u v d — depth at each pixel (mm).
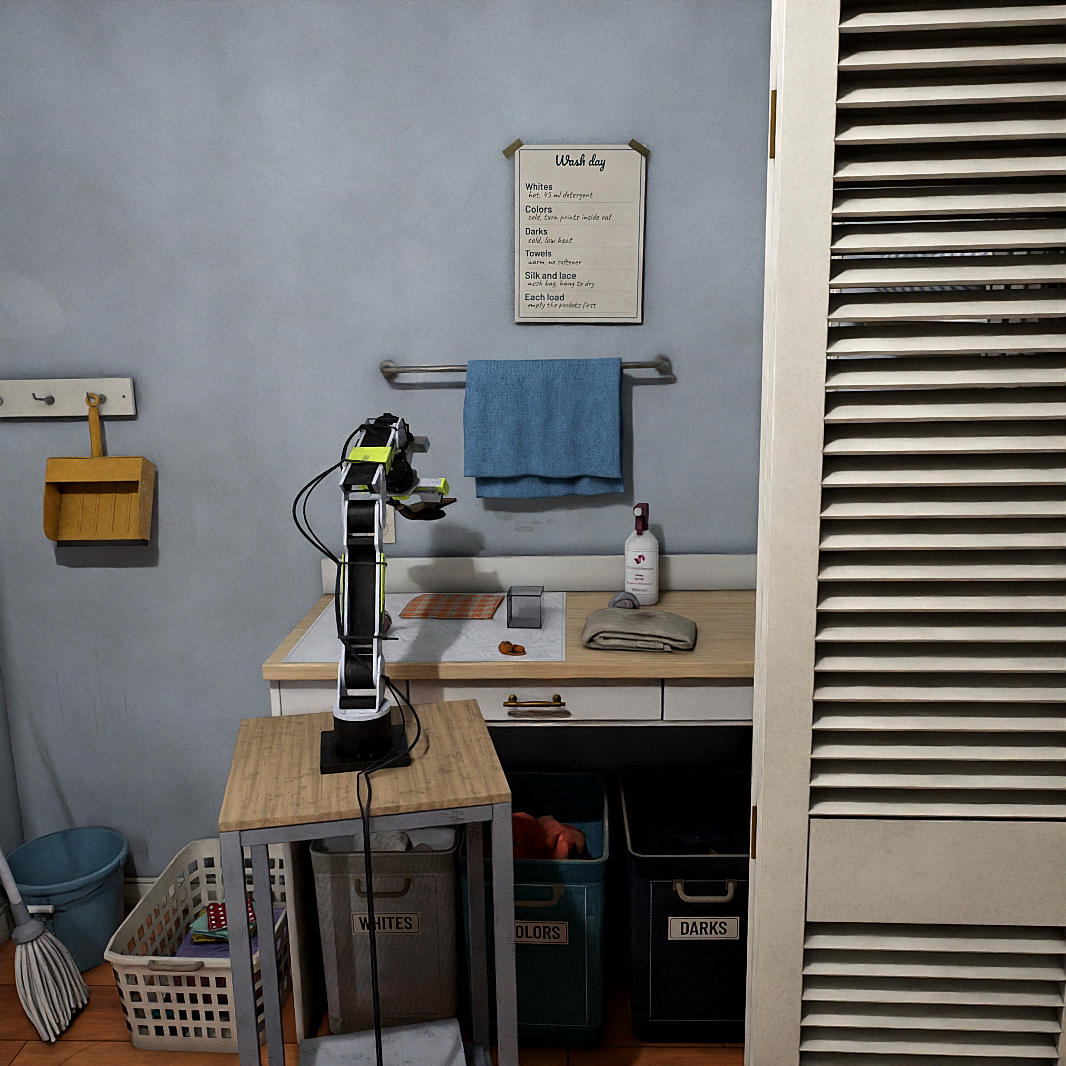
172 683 2695
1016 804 1055
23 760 2759
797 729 1045
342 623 1702
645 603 2421
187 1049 2267
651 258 2421
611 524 2557
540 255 2408
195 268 2470
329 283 2464
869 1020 1113
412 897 2216
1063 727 1027
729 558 2524
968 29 950
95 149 2422
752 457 2508
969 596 1015
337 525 2587
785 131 928
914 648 1037
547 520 2562
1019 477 981
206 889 2698
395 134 2387
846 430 999
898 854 1067
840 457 1009
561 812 2568
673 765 2684
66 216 2457
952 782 1049
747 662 2025
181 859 2625
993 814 1051
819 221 942
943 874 1069
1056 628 1015
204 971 2198
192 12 2350
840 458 1009
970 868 1065
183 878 2805
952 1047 1114
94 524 2508
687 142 2364
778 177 940
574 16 2318
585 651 2107
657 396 2487
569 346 2471
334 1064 1867
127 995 2236
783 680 1036
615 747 2680
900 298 968
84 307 2500
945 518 1032
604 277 2413
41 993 2272
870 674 1049
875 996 1105
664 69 2333
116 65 2381
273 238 2447
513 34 2331
